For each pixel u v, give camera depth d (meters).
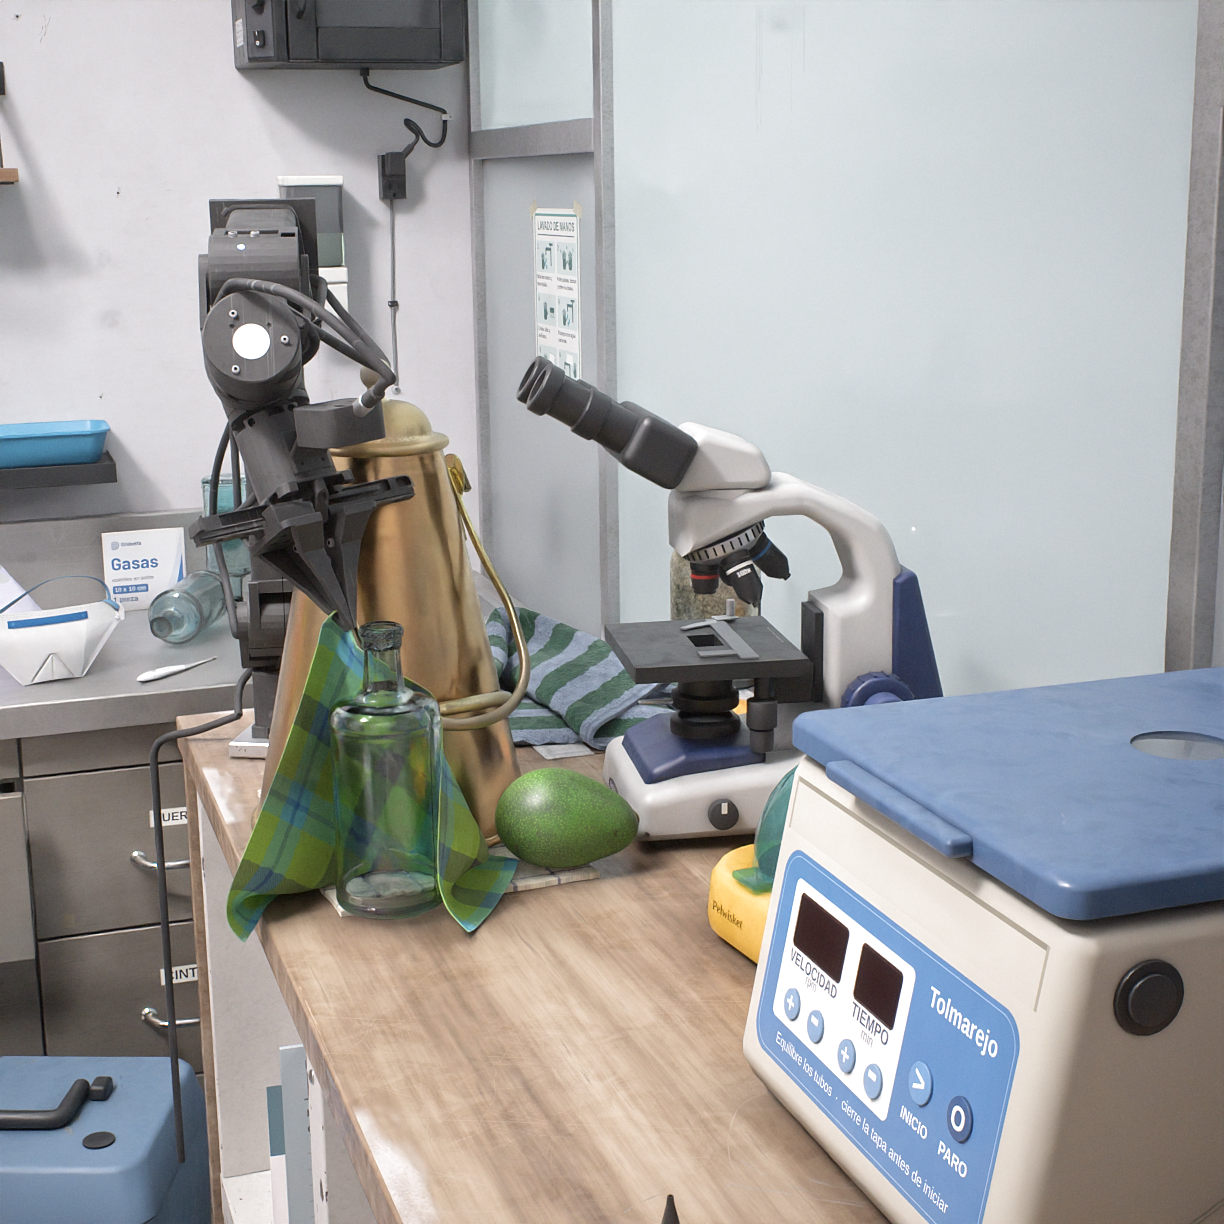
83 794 2.276
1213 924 0.747
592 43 2.228
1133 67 1.251
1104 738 0.900
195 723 1.702
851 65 1.636
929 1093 0.808
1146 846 0.759
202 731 1.640
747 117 1.856
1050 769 0.857
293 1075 1.461
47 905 2.289
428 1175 0.917
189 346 2.724
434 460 1.346
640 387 2.215
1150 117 1.238
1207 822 0.785
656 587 2.220
